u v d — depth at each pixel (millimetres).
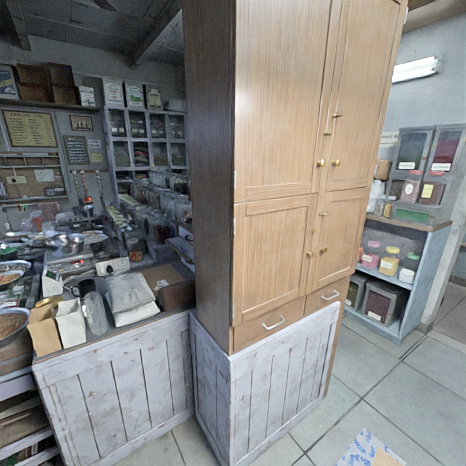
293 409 1369
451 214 1845
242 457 1203
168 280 1480
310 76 760
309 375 1355
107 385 1104
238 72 621
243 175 718
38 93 2960
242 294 859
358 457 1280
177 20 2281
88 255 1618
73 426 1072
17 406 1210
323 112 826
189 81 817
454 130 1597
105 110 3316
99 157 3711
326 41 755
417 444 1343
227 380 985
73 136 3457
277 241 891
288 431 1397
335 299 1281
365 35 842
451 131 1611
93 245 1843
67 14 2516
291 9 660
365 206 1154
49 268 1494
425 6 1556
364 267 2184
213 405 1198
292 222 907
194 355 1287
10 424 1155
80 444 1116
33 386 1039
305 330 1175
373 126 1018
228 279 837
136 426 1266
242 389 1038
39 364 914
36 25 2742
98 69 3414
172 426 1404
